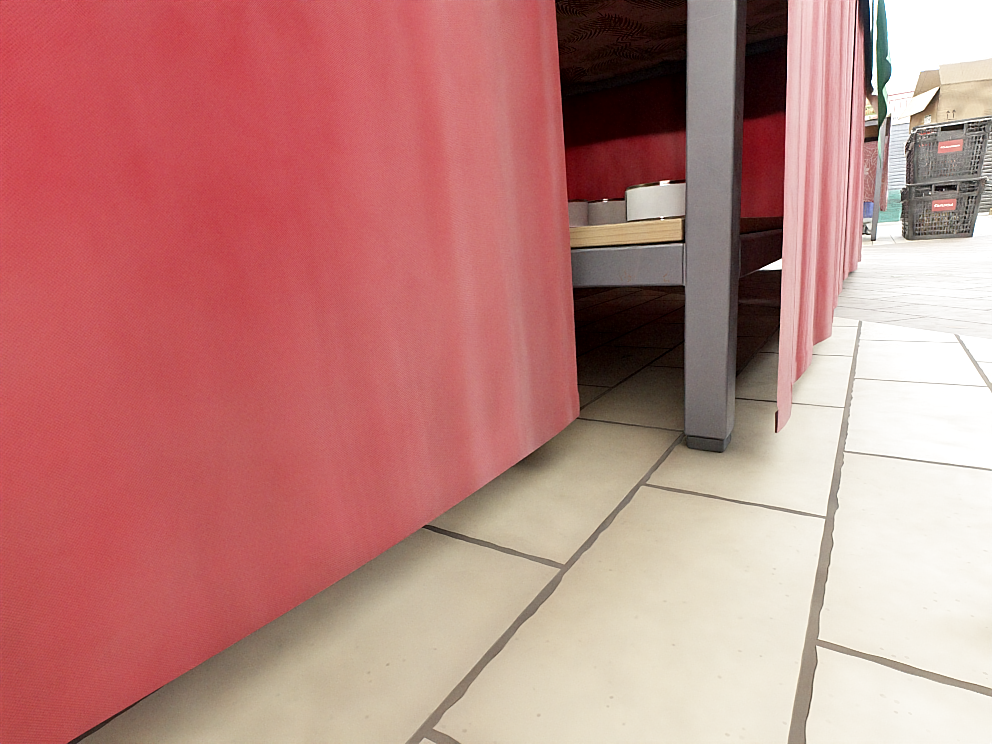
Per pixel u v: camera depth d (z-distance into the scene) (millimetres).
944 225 3539
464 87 319
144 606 196
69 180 170
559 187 422
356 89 258
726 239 414
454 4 308
